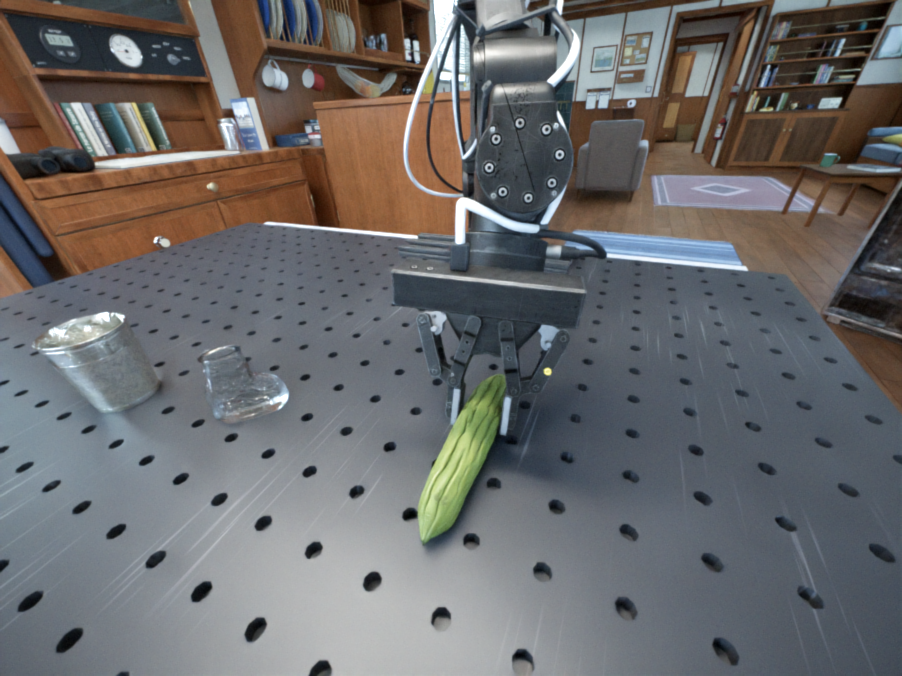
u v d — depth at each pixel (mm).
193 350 483
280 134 1954
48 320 581
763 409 346
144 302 624
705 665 192
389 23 2348
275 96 1885
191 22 1376
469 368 422
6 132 967
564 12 5648
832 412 338
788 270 2361
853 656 192
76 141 1187
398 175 1436
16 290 933
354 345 476
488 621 212
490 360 433
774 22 4727
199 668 200
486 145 206
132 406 389
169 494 296
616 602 225
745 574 227
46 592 237
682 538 247
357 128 1406
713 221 3374
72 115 1167
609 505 270
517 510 270
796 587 220
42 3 1041
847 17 4586
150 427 363
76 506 291
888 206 1516
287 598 227
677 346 440
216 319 557
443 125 1261
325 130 1472
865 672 186
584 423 341
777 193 4196
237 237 952
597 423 340
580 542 248
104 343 350
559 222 3584
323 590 230
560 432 333
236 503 286
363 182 1523
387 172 1450
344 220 1676
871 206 3564
